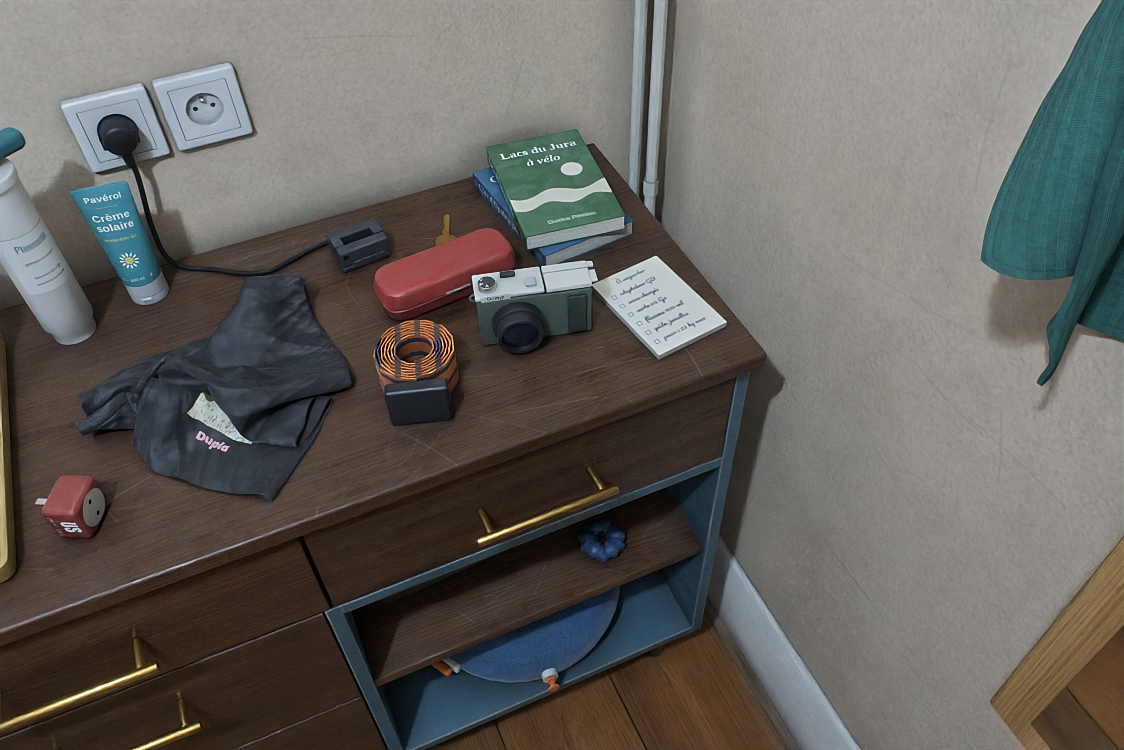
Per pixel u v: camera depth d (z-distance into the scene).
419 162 1.167
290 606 0.951
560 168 1.123
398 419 0.907
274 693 1.059
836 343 1.010
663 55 1.100
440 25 1.051
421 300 0.999
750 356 0.965
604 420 0.929
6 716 0.884
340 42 1.016
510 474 0.948
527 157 1.140
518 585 1.242
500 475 0.942
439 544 0.985
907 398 0.921
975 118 0.719
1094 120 0.479
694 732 1.482
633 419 0.971
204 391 0.911
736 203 1.116
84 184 1.009
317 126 1.075
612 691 1.531
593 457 0.990
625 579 1.250
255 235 1.142
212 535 0.838
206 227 1.107
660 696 1.523
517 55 1.118
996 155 0.712
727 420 1.057
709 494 1.186
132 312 1.037
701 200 1.199
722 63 1.041
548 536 1.292
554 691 1.395
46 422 0.933
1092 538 0.749
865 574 1.117
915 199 0.815
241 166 1.071
